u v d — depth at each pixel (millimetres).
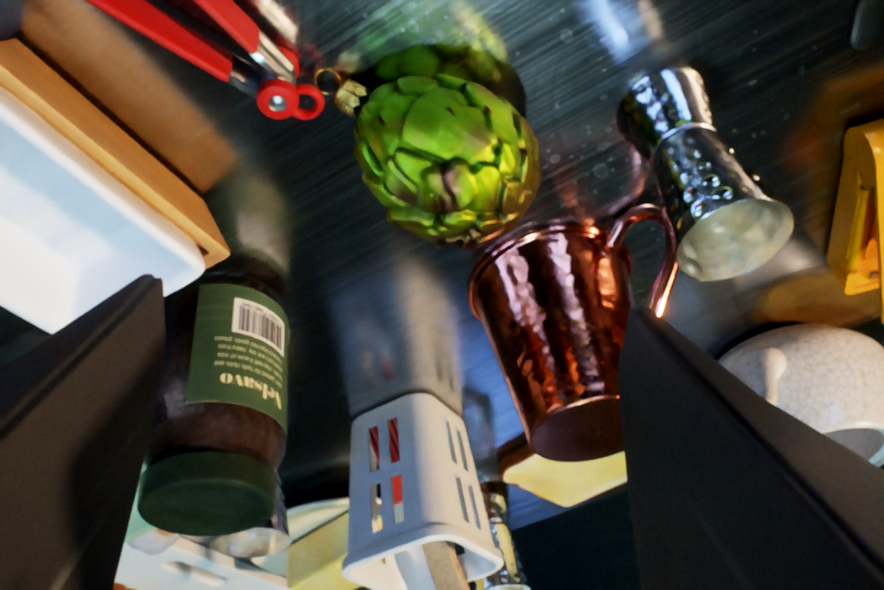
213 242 324
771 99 346
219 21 260
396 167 283
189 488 320
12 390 71
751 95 343
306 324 433
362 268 402
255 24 279
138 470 98
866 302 485
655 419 98
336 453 555
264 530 473
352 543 454
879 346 470
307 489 594
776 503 71
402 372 483
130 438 95
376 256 396
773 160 377
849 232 394
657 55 320
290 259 390
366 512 461
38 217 319
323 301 419
